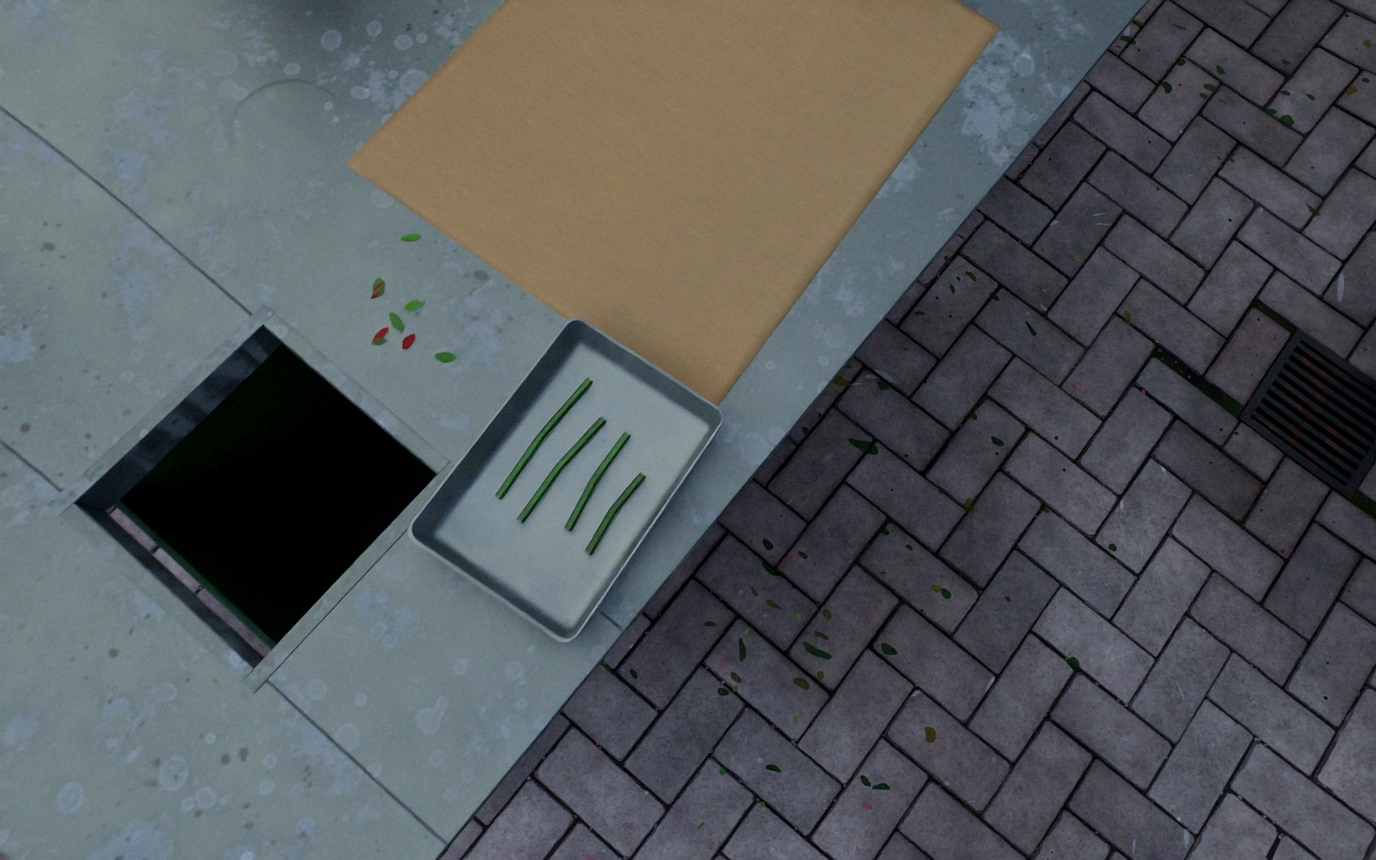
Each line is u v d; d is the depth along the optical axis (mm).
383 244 683
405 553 623
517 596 616
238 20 725
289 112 707
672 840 1417
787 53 758
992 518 1600
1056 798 1480
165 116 697
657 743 1454
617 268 693
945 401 1653
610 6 757
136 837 564
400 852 573
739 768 1453
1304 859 1489
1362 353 1749
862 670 1510
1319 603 1606
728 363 679
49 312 648
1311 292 1780
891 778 1468
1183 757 1515
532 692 605
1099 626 1563
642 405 662
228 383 671
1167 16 1932
